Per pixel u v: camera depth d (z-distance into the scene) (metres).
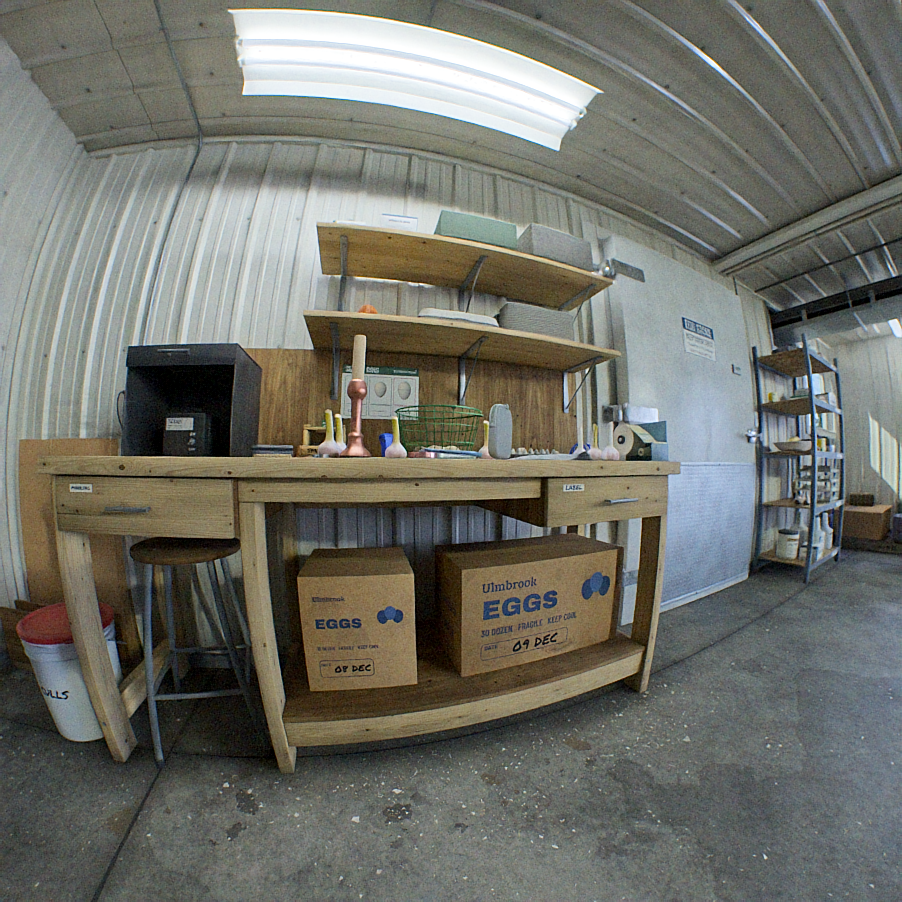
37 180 0.595
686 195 1.458
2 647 0.599
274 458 0.651
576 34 0.692
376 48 0.630
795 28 0.377
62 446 0.844
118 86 0.574
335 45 0.595
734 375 1.885
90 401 0.943
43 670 0.468
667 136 1.093
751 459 1.941
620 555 1.120
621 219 1.741
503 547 1.189
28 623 0.509
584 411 1.614
